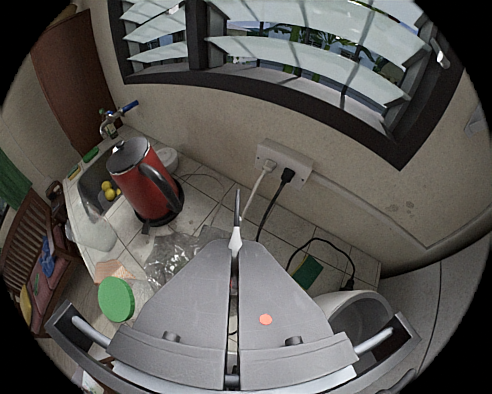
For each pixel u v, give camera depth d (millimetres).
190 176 506
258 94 243
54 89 212
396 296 217
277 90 218
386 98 154
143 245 357
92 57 309
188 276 60
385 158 178
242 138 350
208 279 60
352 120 180
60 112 318
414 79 80
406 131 126
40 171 499
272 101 240
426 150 109
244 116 299
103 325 593
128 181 257
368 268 332
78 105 408
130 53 331
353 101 228
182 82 303
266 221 425
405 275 229
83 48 221
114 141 637
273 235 402
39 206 500
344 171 253
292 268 349
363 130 178
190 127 426
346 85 216
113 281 181
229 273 65
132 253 338
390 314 135
